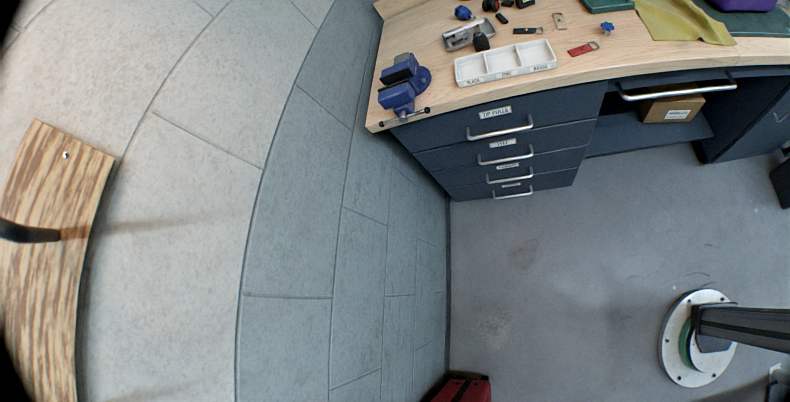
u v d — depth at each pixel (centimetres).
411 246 89.6
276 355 33.8
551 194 115.8
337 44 63.5
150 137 21.5
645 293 75.7
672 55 29.9
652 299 72.8
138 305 17.1
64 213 10.1
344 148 62.0
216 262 28.8
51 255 8.1
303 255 44.9
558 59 44.0
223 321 27.4
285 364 34.7
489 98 52.4
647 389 57.2
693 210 72.6
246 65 36.5
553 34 46.7
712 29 23.0
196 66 27.5
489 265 119.1
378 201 73.6
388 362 63.4
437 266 111.7
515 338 99.1
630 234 88.6
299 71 49.3
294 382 35.0
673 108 66.3
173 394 16.8
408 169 97.2
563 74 42.4
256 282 34.4
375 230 69.8
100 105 14.7
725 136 52.3
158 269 20.8
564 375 80.8
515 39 51.6
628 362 67.9
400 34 76.1
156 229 21.5
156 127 22.3
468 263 124.8
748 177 54.7
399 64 52.3
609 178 102.2
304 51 51.0
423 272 96.1
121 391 11.0
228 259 30.8
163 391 15.8
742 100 38.0
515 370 92.6
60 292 8.2
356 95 70.1
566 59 43.0
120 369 12.2
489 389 85.3
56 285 8.0
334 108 60.0
